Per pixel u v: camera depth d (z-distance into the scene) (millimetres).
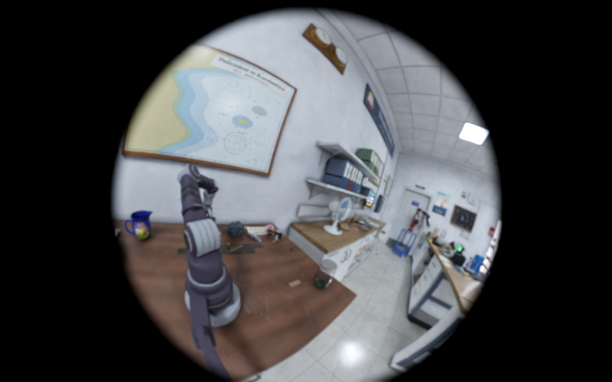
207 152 511
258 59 441
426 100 1063
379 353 532
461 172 1894
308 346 646
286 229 1123
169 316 118
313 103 842
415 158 3052
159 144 310
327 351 609
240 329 203
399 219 3517
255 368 112
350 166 1070
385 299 1314
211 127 474
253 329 218
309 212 1211
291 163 927
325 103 915
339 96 983
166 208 435
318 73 738
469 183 1699
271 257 574
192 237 160
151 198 356
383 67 940
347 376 352
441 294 697
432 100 975
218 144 536
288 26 361
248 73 449
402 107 1577
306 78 703
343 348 638
